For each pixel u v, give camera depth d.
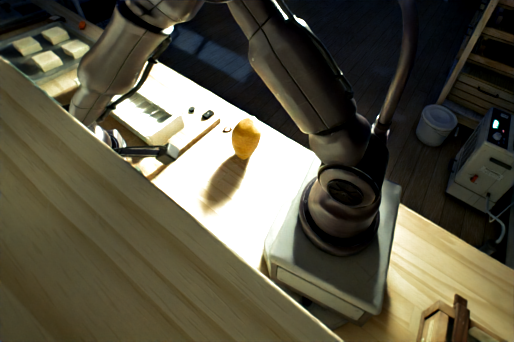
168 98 0.870
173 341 0.118
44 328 0.117
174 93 0.888
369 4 3.498
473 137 1.608
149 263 0.137
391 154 1.862
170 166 0.727
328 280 0.417
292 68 0.303
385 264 0.439
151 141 0.716
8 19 1.096
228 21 2.938
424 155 1.877
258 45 0.300
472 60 1.760
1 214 0.148
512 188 1.652
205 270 0.137
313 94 0.316
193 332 0.120
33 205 0.153
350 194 0.366
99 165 0.173
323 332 0.123
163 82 0.921
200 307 0.126
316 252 0.443
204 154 0.760
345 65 2.538
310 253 0.441
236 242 0.607
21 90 0.212
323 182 0.382
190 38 2.658
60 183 0.163
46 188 0.160
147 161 0.707
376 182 0.354
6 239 0.140
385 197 0.520
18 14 1.120
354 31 2.989
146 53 0.323
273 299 0.131
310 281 0.423
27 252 0.137
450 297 0.564
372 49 2.763
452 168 1.761
